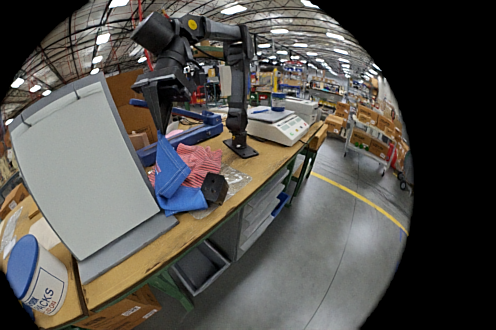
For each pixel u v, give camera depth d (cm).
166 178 31.8
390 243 63.8
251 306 77.3
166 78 20.6
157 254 28.3
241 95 44.0
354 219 104.8
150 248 29.6
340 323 43.8
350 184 141.5
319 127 74.0
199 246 112.5
